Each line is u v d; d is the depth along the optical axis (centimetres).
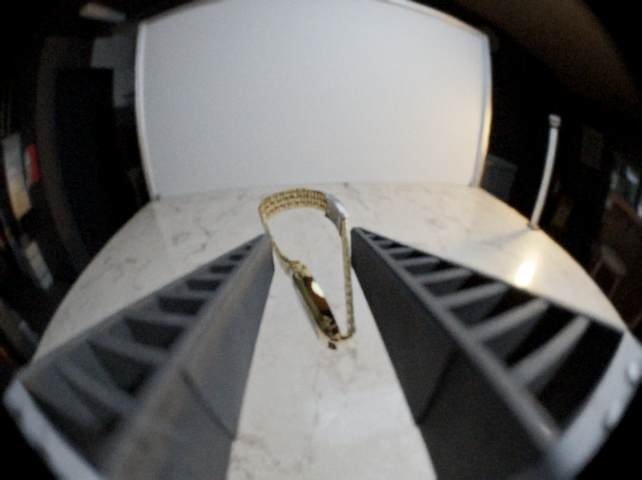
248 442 19.0
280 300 42.6
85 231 140.3
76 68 68.0
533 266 46.1
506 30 93.8
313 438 20.2
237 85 75.3
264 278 8.1
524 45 99.4
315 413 23.6
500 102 146.4
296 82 78.1
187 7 46.8
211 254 55.2
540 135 164.8
